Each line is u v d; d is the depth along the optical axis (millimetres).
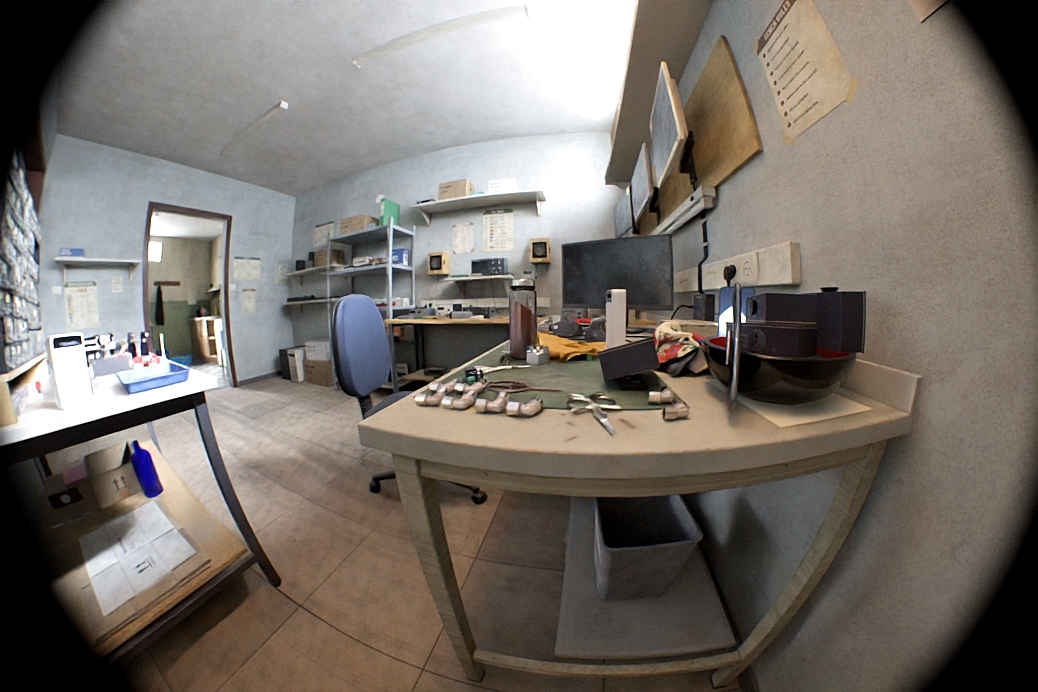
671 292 989
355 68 1231
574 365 547
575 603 476
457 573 731
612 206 2428
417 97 1716
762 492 478
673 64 713
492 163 2580
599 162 2397
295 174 2482
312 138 1908
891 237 187
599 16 980
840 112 210
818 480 313
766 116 406
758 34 304
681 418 275
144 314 1234
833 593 178
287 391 2461
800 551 293
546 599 633
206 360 3401
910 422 145
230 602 341
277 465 1166
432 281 2818
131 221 980
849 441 171
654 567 432
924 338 145
